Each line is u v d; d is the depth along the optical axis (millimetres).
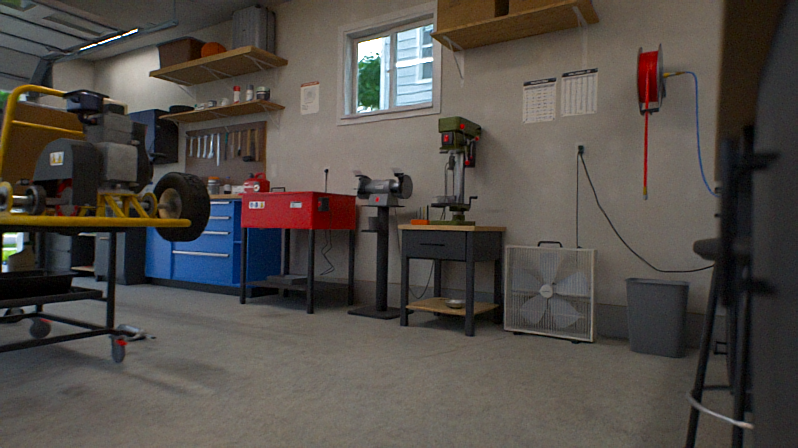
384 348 2586
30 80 5661
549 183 3207
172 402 1775
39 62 5559
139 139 1989
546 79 3230
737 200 1838
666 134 2854
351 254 3935
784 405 421
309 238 3543
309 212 3541
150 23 5107
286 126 4522
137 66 5870
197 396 1837
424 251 3080
